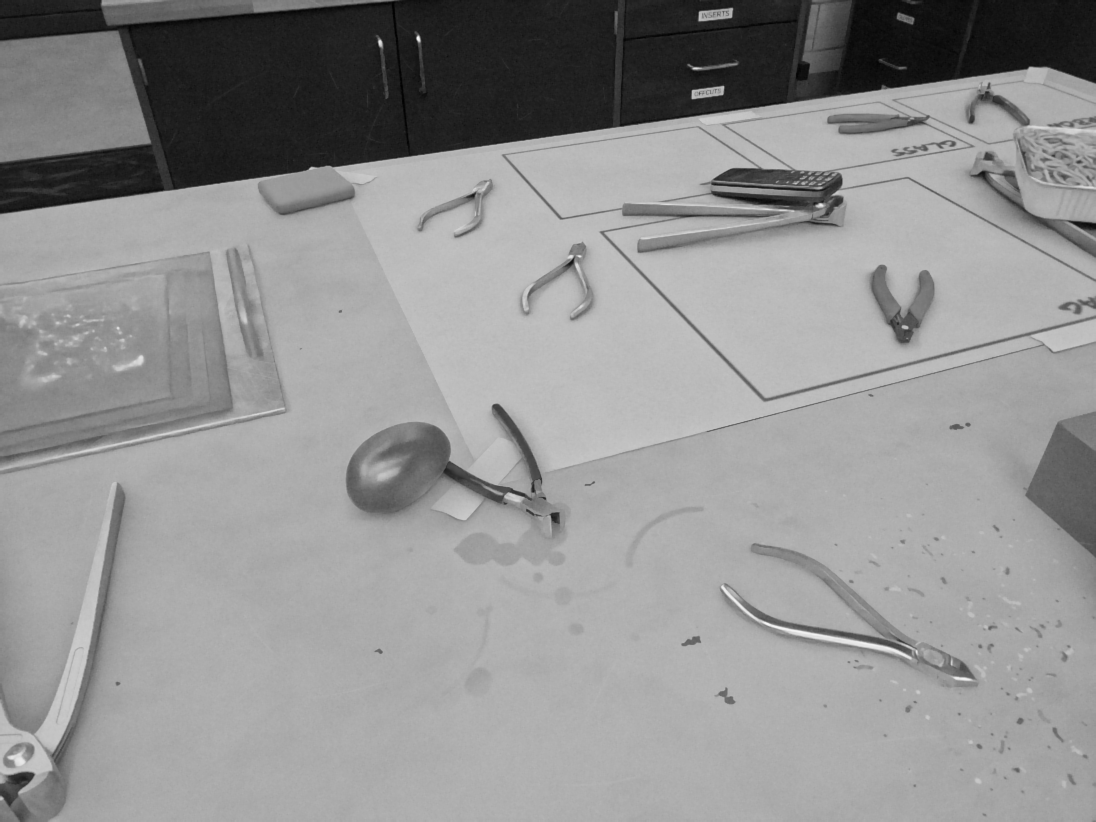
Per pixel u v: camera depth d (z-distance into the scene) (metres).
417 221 0.870
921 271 0.763
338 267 0.795
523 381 0.648
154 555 0.511
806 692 0.434
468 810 0.387
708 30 2.141
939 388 0.640
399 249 0.821
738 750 0.409
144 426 0.602
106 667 0.448
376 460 0.510
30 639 0.463
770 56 2.233
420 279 0.774
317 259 0.808
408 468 0.514
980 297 0.743
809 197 0.844
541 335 0.699
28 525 0.531
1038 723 0.420
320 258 0.809
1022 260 0.796
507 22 1.945
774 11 2.165
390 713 0.426
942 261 0.796
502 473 0.564
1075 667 0.445
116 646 0.459
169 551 0.513
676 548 0.513
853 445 0.588
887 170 0.968
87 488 0.558
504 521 0.532
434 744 0.412
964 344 0.685
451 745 0.412
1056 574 0.495
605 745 0.412
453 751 0.410
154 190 3.182
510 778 0.399
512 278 0.774
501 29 1.949
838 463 0.573
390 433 0.524
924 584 0.490
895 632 0.454
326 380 0.652
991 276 0.772
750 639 0.460
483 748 0.411
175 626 0.469
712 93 2.233
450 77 1.969
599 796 0.392
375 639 0.461
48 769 0.382
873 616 0.462
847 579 0.493
